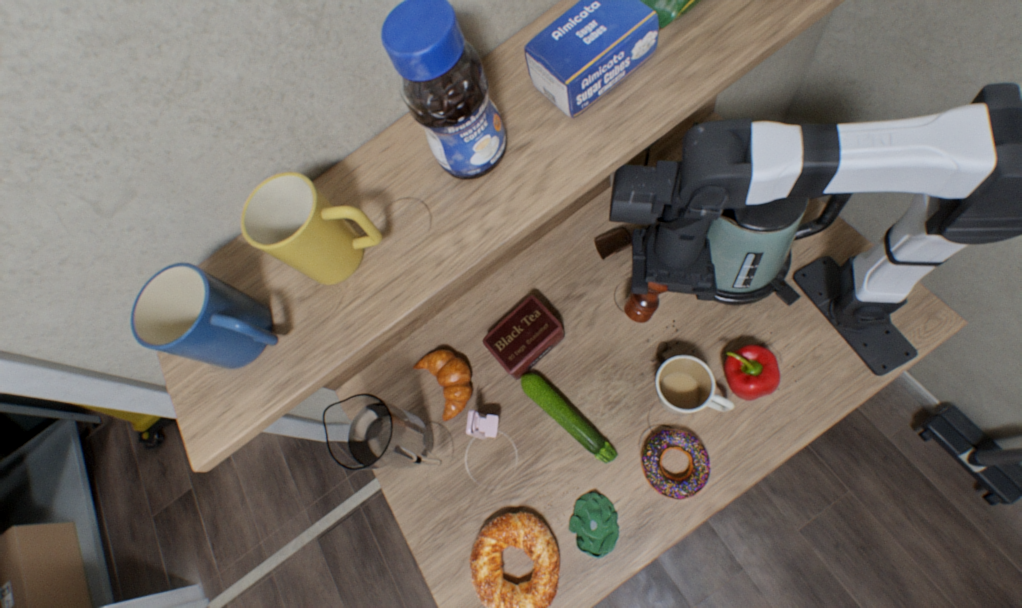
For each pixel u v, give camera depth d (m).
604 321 0.914
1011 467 1.304
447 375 0.892
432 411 0.931
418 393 0.949
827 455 1.519
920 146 0.430
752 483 0.774
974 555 1.365
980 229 0.471
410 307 0.502
